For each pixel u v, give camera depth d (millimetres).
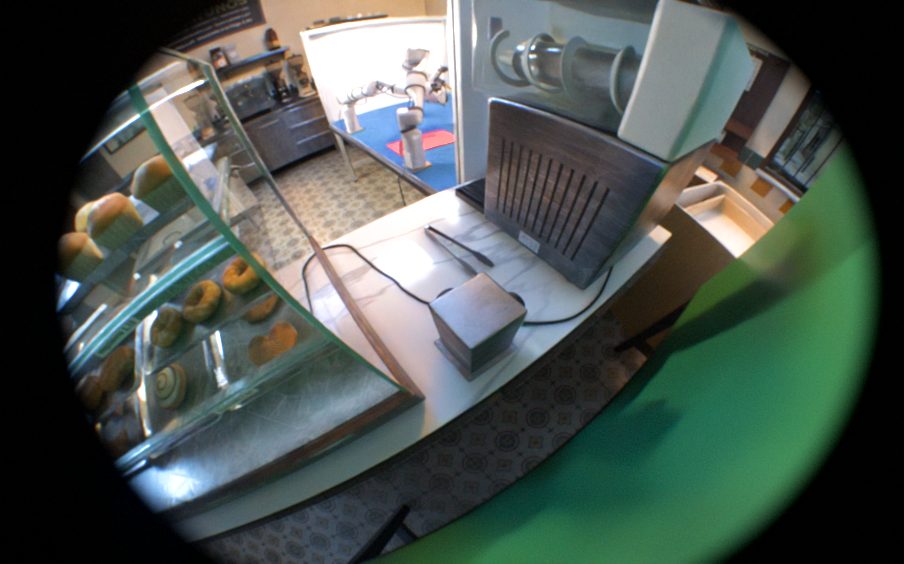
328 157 2811
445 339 414
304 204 2212
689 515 110
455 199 770
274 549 619
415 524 831
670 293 1035
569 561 139
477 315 324
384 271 610
